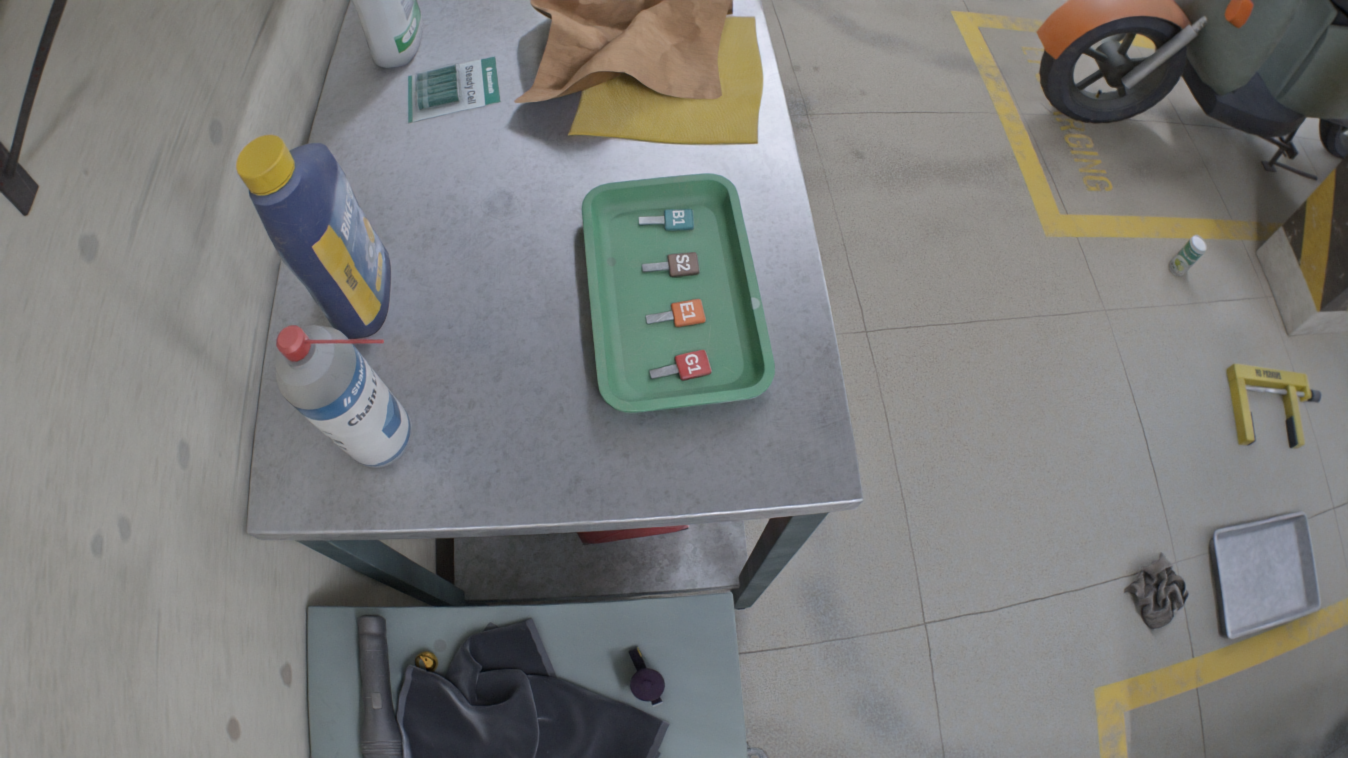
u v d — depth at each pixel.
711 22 0.823
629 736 0.694
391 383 0.685
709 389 0.677
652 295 0.716
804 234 0.749
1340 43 1.346
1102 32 1.592
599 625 0.743
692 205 0.758
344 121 0.819
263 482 0.644
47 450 0.377
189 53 0.551
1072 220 1.795
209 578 0.571
